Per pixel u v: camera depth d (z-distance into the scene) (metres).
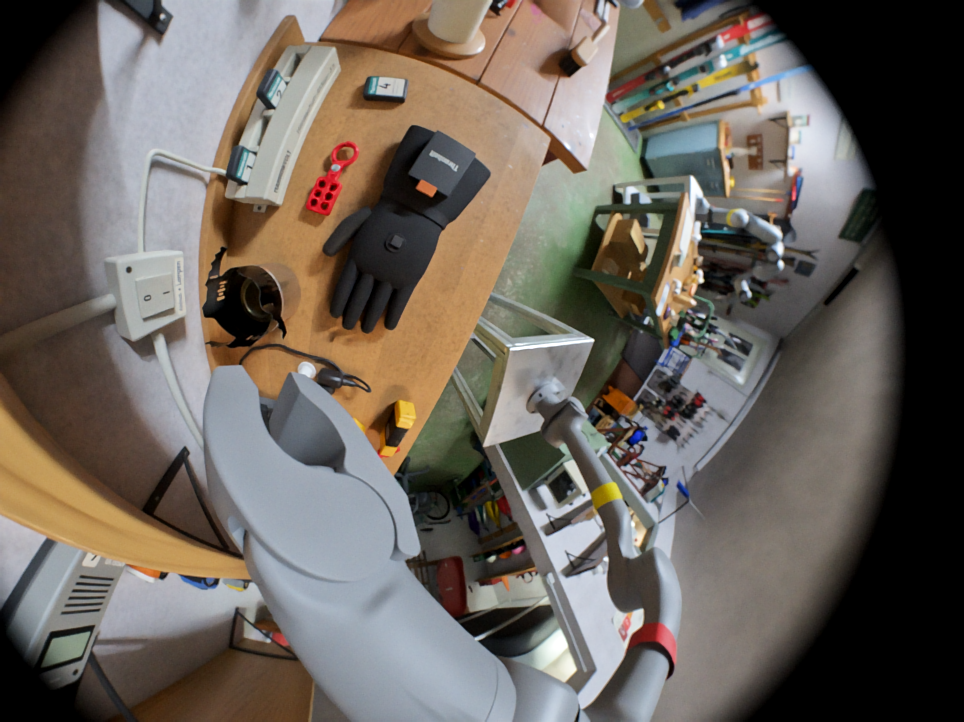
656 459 1.893
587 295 1.299
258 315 0.212
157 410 0.116
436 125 0.150
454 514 2.495
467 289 0.288
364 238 0.201
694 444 1.179
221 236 0.163
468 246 0.253
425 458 2.086
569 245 1.058
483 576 1.593
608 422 1.967
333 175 0.168
